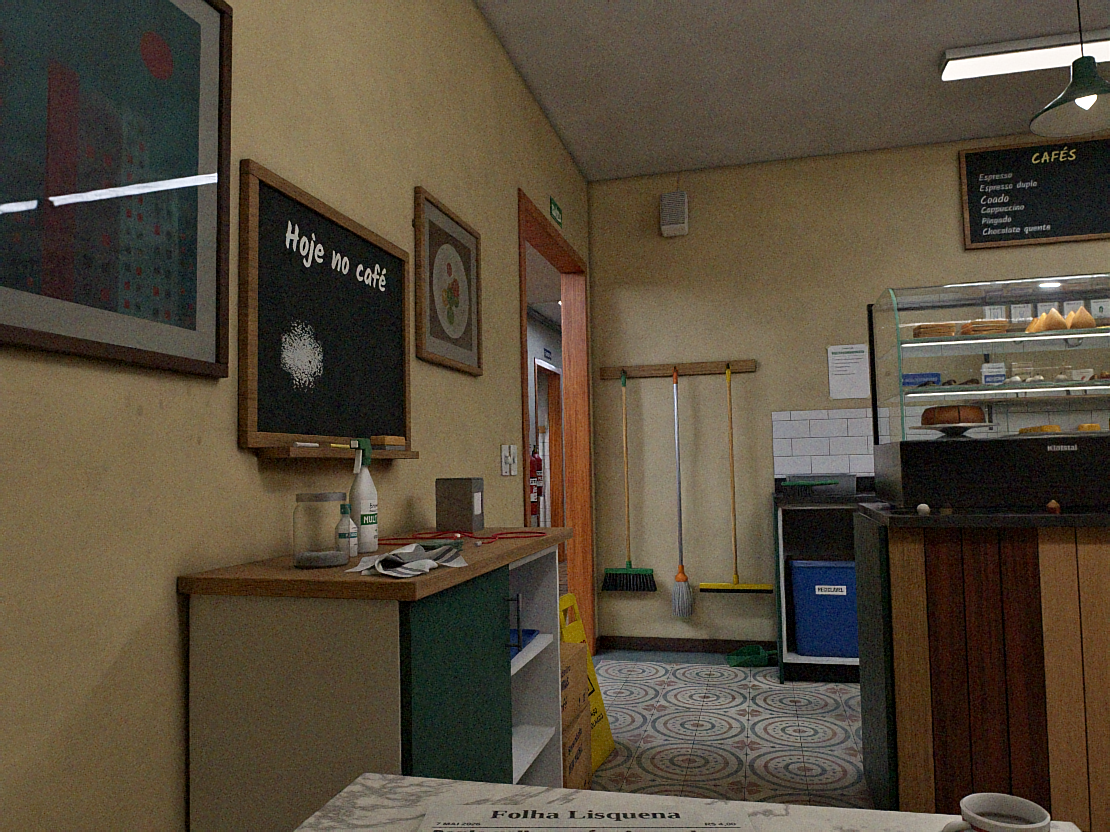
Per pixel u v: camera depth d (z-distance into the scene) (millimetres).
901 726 2060
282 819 1255
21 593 1031
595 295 4725
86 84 1148
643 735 3095
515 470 3132
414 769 1209
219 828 1284
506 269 3143
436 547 1542
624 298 4678
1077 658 1964
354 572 1316
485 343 2866
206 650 1309
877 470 2574
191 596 1323
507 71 3257
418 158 2344
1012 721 1992
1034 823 601
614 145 4233
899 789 2052
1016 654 1999
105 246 1175
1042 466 2048
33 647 1044
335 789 1233
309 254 1720
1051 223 4075
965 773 2015
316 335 1737
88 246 1144
